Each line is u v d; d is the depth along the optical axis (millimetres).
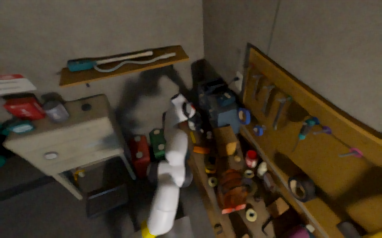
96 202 2117
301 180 948
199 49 1921
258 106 1220
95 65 1555
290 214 1180
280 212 1161
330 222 951
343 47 683
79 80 1478
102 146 1791
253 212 1173
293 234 936
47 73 1611
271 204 1192
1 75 1549
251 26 1110
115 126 1846
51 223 2070
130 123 2204
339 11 674
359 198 780
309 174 965
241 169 1392
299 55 850
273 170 1311
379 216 753
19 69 1550
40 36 1458
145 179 2304
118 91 1907
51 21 1424
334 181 844
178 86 2110
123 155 1990
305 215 1120
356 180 760
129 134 2302
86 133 1643
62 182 1934
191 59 1959
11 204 2255
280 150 1132
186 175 962
